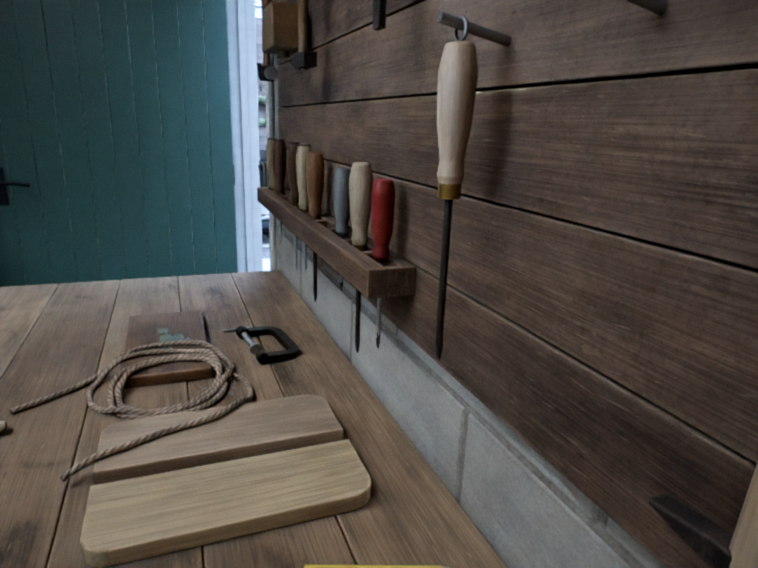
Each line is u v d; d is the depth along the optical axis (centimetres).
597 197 35.6
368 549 54.6
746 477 27.4
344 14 80.4
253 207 256.3
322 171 91.6
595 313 36.5
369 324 86.8
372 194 63.6
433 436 67.3
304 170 98.2
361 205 70.3
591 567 42.0
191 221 244.1
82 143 220.8
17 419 75.4
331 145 91.6
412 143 61.6
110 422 75.5
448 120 42.4
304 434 70.7
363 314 89.3
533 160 41.5
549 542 46.7
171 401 81.7
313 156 90.4
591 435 37.7
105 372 87.0
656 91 30.7
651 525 33.4
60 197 223.5
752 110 25.8
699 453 29.8
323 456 66.2
